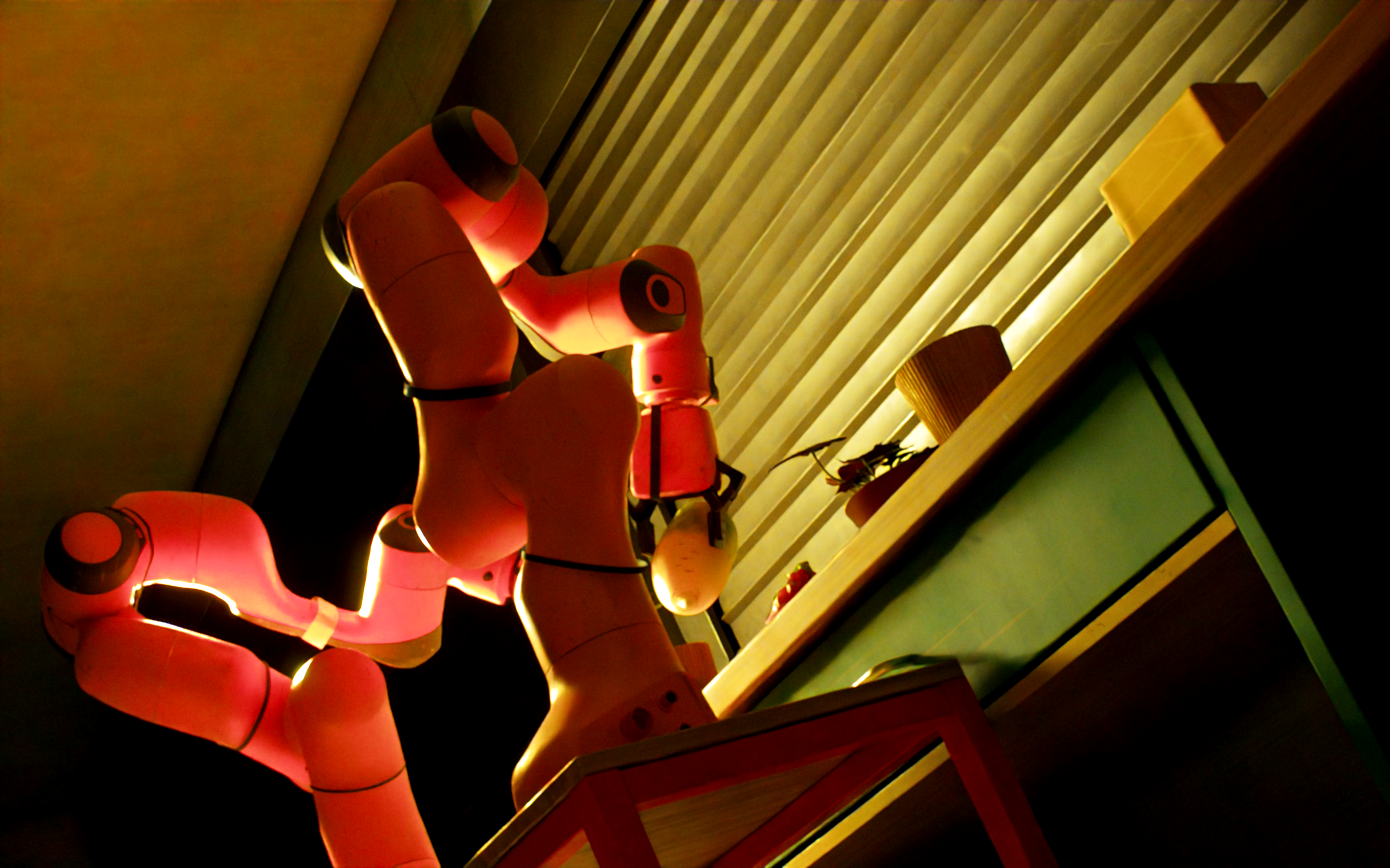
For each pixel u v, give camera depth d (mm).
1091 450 1393
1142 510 1358
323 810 2003
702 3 2950
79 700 5900
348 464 4086
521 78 3231
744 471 3047
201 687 2006
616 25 3022
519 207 1953
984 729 1515
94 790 6473
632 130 3169
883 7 2580
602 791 1312
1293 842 2011
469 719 4031
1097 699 1648
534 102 3206
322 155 3923
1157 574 1357
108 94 3438
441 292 1676
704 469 2177
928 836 1942
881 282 2695
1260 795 2044
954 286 2570
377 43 3671
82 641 2011
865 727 1459
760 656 1759
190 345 4351
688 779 1354
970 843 2137
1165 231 1276
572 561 1590
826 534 2894
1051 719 1635
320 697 1970
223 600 4926
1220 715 2080
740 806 1627
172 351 4339
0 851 6484
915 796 1684
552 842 1361
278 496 4468
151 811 5881
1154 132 1641
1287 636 1823
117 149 3595
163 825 5791
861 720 1461
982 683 1533
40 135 3449
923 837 1933
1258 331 1386
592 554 1595
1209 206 1239
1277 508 1286
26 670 5528
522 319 2168
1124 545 1378
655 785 1338
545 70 3161
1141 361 1344
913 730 1504
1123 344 1364
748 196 2928
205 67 3499
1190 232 1257
